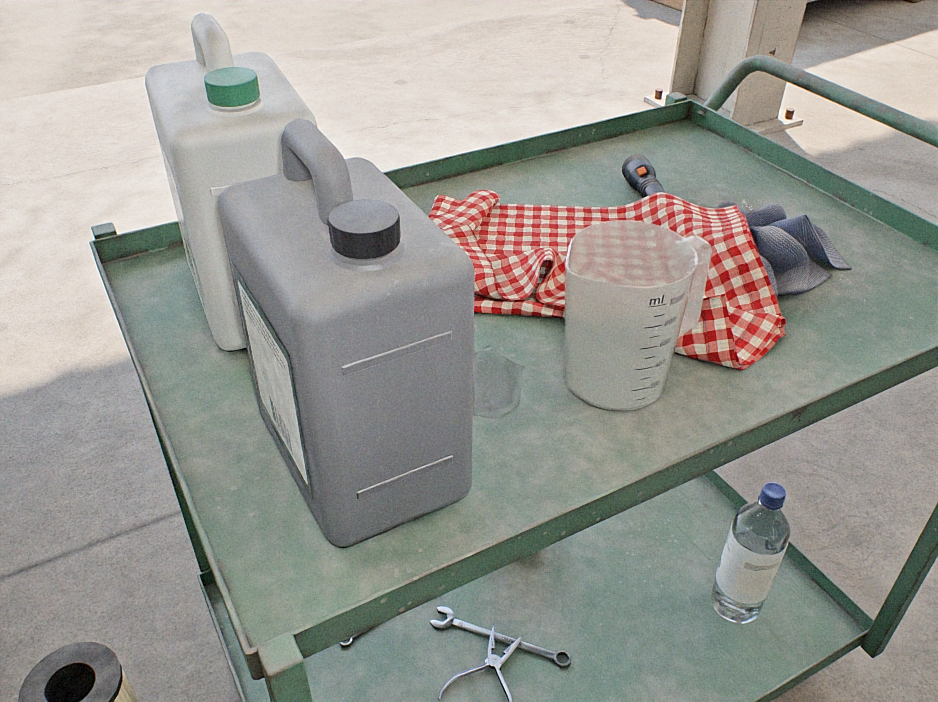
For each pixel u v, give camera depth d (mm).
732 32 3141
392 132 3158
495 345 859
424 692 1224
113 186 2806
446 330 564
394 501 639
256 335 639
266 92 761
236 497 696
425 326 553
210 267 773
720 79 3266
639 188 1095
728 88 1271
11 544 1634
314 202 599
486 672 1249
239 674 1245
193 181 718
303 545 657
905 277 962
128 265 974
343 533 632
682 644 1288
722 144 1242
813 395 800
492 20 4230
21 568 1590
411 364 566
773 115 3216
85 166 2921
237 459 730
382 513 640
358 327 525
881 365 837
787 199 1108
